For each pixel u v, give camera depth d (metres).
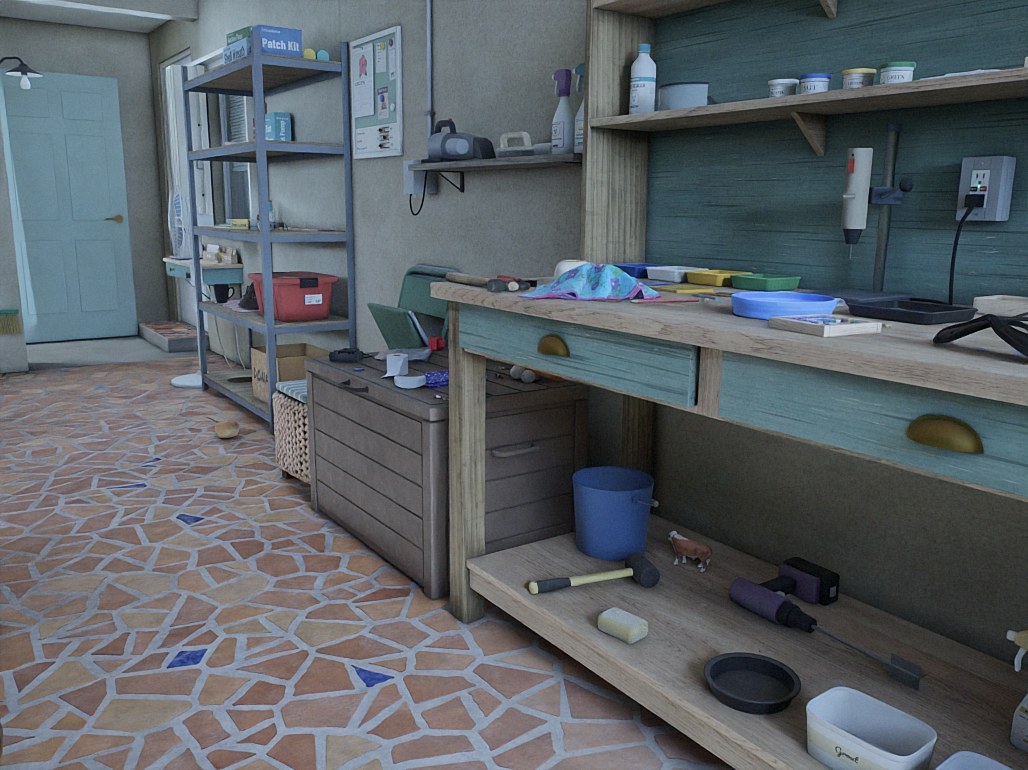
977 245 1.715
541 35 2.806
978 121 1.687
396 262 3.828
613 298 1.770
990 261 1.698
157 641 2.166
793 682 1.621
